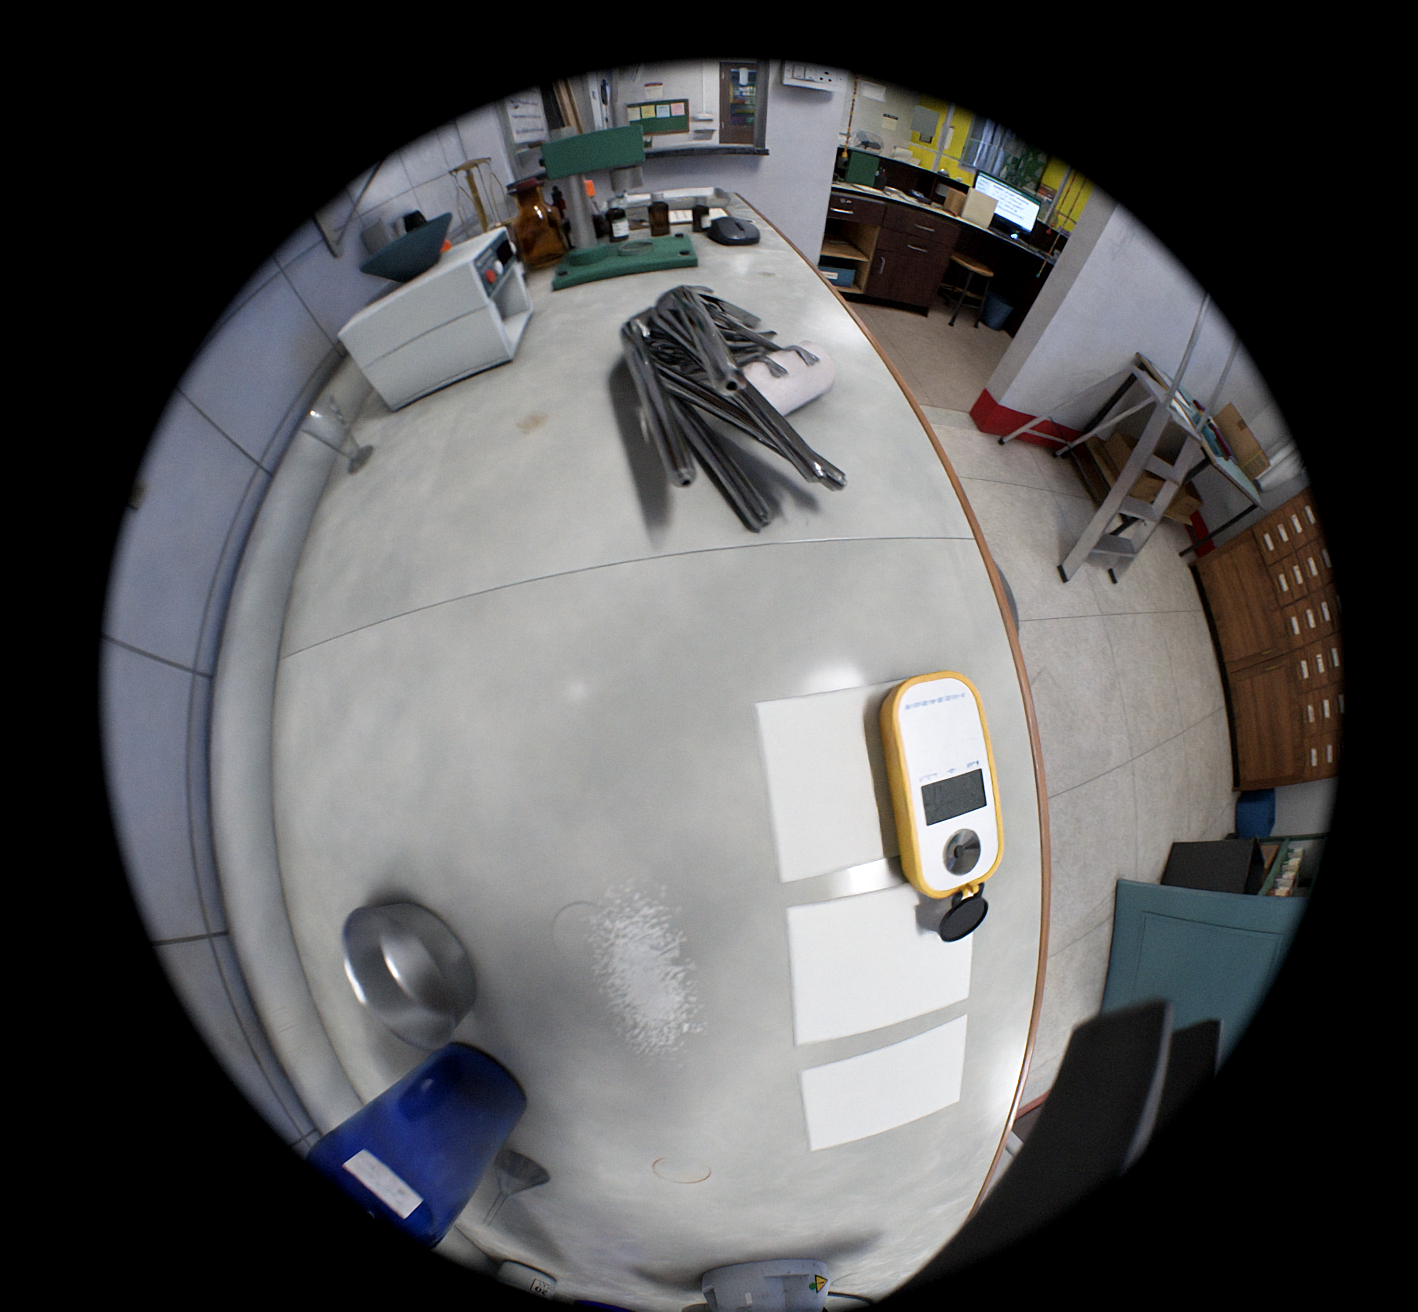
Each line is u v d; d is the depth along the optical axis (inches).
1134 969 27.67
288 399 6.37
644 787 7.68
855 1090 6.13
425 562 8.75
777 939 7.07
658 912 7.18
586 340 10.66
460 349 9.01
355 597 8.60
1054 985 34.12
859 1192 4.99
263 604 7.38
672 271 12.06
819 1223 4.56
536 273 12.82
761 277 11.88
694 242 13.18
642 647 8.24
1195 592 47.94
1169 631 45.37
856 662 8.20
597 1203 4.84
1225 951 12.36
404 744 7.78
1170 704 42.42
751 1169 5.49
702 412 9.64
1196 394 22.11
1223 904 15.55
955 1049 6.26
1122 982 29.18
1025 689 8.13
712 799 7.65
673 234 13.67
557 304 11.56
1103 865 37.59
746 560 8.65
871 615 8.41
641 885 7.29
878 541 8.80
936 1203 4.37
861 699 8.03
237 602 6.12
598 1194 4.99
